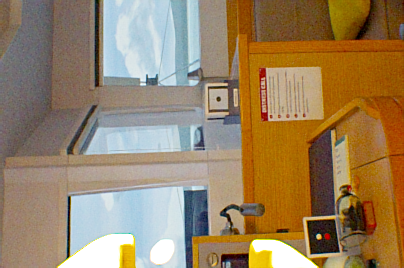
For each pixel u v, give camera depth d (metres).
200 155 2.014
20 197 1.974
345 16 2.171
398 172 1.059
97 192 1.992
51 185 1.986
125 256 0.093
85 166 1.981
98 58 2.752
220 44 2.783
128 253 0.093
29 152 2.139
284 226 1.764
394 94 1.818
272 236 1.624
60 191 1.974
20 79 2.215
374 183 1.169
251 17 2.664
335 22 2.286
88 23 2.794
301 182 1.782
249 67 1.827
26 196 1.975
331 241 1.288
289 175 1.784
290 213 1.769
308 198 1.775
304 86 1.817
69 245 1.944
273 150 1.794
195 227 2.369
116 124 2.706
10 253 1.920
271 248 0.093
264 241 0.097
